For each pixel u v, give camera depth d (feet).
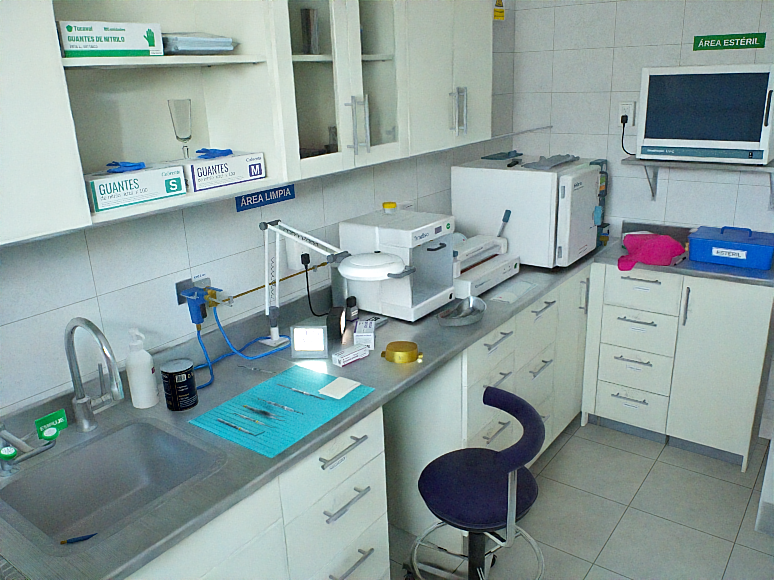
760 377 8.737
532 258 9.052
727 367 8.961
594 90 10.225
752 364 8.749
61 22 4.132
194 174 5.174
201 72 6.013
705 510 8.541
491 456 6.742
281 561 5.105
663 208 10.100
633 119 9.906
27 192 4.036
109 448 5.271
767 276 8.418
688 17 9.141
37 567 3.839
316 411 5.492
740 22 8.779
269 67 5.502
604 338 9.957
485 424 7.721
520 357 8.224
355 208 8.183
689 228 9.843
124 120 5.485
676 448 9.950
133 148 5.595
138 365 5.543
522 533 7.072
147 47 4.652
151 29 4.654
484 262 8.563
